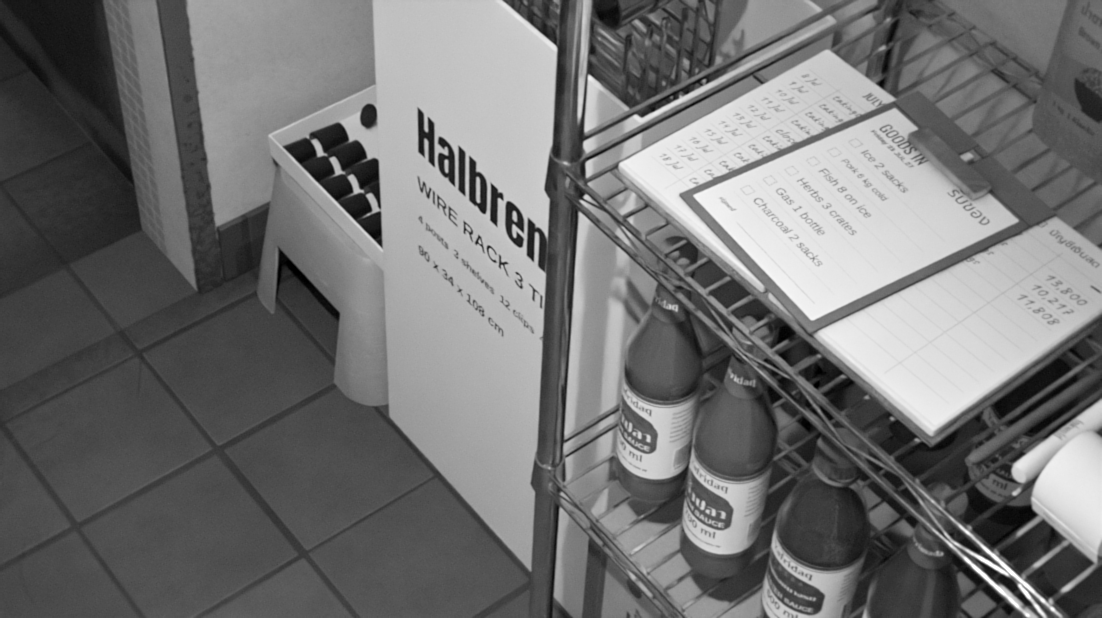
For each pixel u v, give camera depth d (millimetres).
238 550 2271
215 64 2324
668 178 1439
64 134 2760
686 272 1389
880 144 1470
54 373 2450
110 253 2601
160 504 2313
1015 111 1527
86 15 2521
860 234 1401
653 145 1464
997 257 1394
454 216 2002
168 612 2207
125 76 2407
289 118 2469
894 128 1484
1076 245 1406
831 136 1475
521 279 1938
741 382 1500
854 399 2041
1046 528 1867
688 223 1409
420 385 2288
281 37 2370
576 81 1406
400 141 2029
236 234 2524
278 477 2348
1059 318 1354
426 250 2099
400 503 2328
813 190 1432
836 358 1332
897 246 1394
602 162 1702
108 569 2245
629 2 1583
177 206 2467
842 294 1358
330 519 2307
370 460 2372
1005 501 1255
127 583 2232
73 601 2212
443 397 2246
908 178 1445
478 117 1859
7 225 2630
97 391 2432
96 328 2506
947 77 1694
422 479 2354
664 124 1646
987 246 1398
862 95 1514
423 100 1941
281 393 2441
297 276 2585
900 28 1666
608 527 1796
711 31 1681
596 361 1884
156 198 2525
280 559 2264
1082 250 1403
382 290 2327
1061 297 1369
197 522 2297
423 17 1860
